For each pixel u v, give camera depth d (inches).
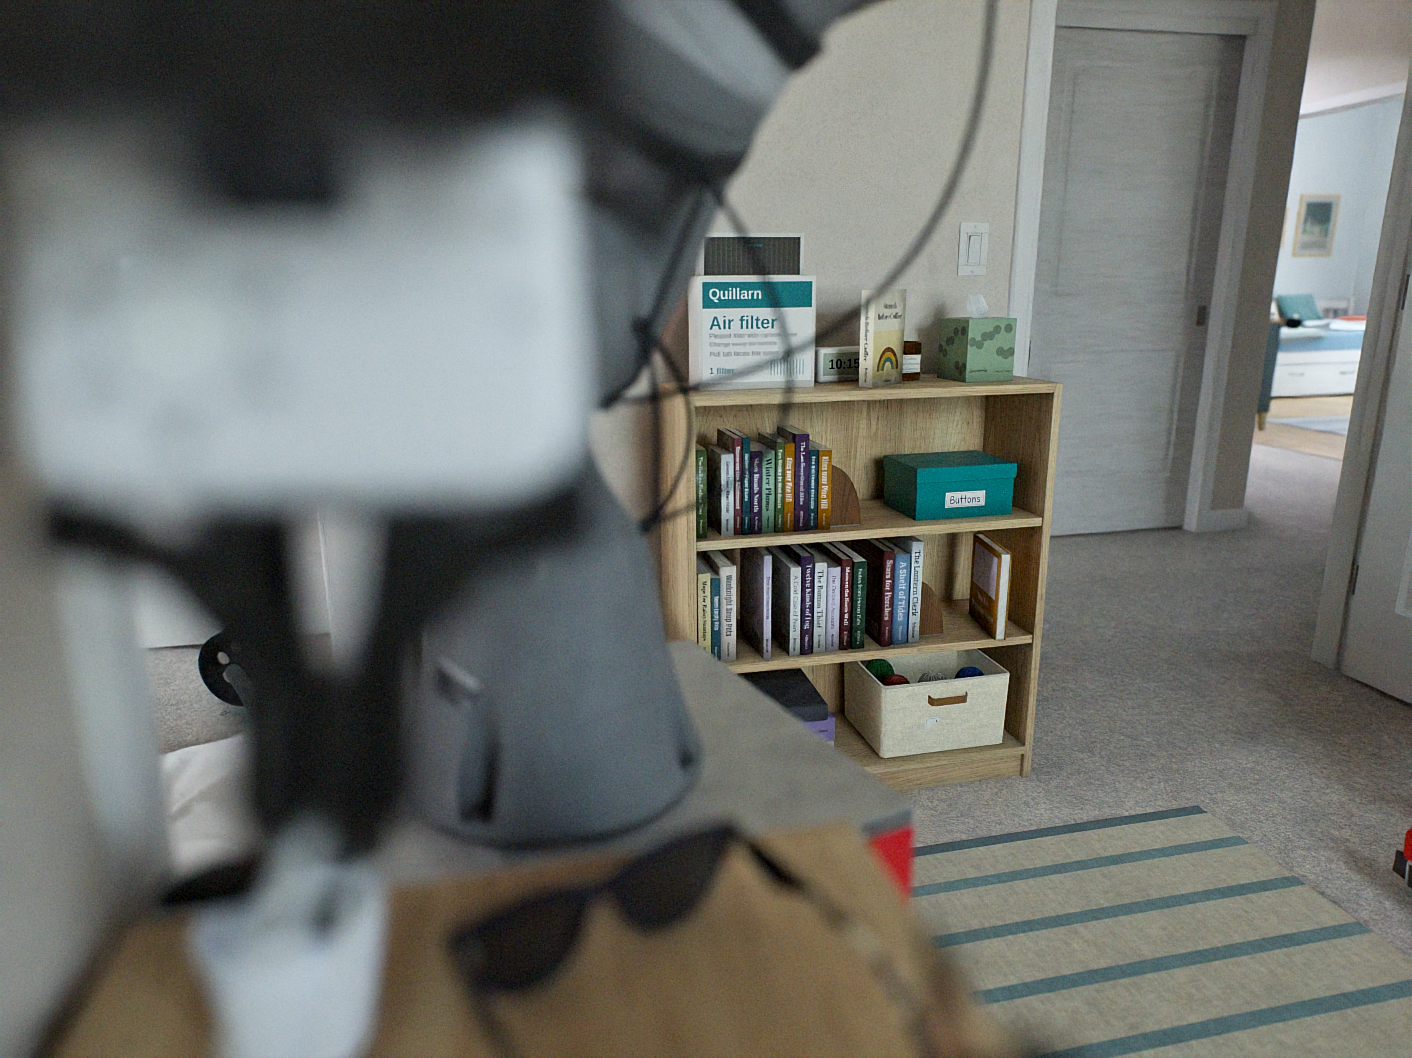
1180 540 156.82
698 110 21.64
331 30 4.72
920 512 75.81
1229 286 151.97
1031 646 79.47
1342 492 102.56
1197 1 139.19
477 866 24.53
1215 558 146.57
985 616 80.04
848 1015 14.48
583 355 23.69
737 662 73.84
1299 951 60.83
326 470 6.77
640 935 16.27
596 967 15.52
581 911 15.35
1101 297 150.30
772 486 71.76
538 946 14.94
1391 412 94.87
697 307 69.70
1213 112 146.94
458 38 4.78
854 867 18.10
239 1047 5.62
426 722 26.94
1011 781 81.68
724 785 28.35
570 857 24.86
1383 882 68.05
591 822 25.59
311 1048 13.14
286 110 4.79
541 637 25.31
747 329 70.71
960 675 82.04
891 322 72.65
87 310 6.66
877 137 77.39
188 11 4.64
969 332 74.12
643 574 27.13
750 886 17.56
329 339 6.73
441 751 26.25
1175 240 150.69
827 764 29.54
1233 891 66.70
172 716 95.56
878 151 77.69
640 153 22.42
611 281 24.18
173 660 109.88
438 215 6.88
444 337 6.83
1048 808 77.50
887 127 77.39
